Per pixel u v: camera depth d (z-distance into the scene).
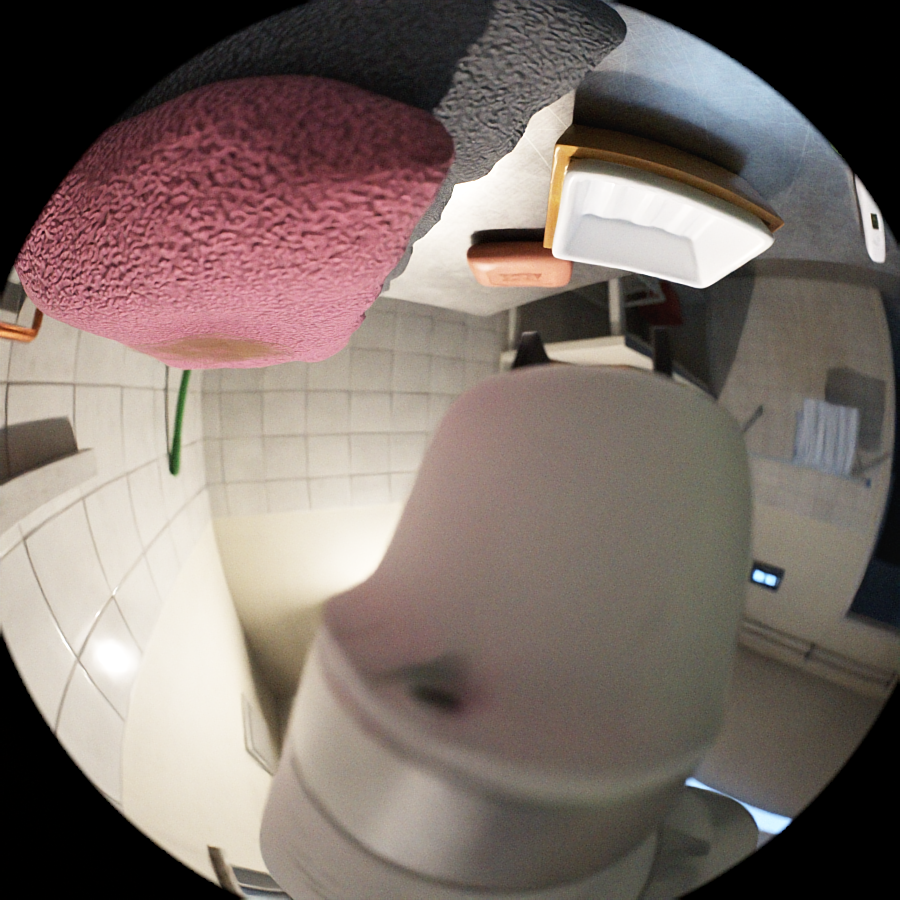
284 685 0.994
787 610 0.932
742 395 1.299
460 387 1.189
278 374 0.832
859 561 0.496
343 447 0.997
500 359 1.236
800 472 0.969
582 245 0.142
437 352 1.108
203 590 0.595
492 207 0.159
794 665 0.736
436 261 0.253
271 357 0.142
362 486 1.059
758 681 0.812
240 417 0.791
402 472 1.132
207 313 0.068
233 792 0.209
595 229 0.134
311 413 0.917
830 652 0.498
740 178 0.051
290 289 0.070
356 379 0.973
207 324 0.083
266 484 0.876
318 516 0.997
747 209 0.055
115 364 0.231
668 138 0.055
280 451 0.884
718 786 0.335
